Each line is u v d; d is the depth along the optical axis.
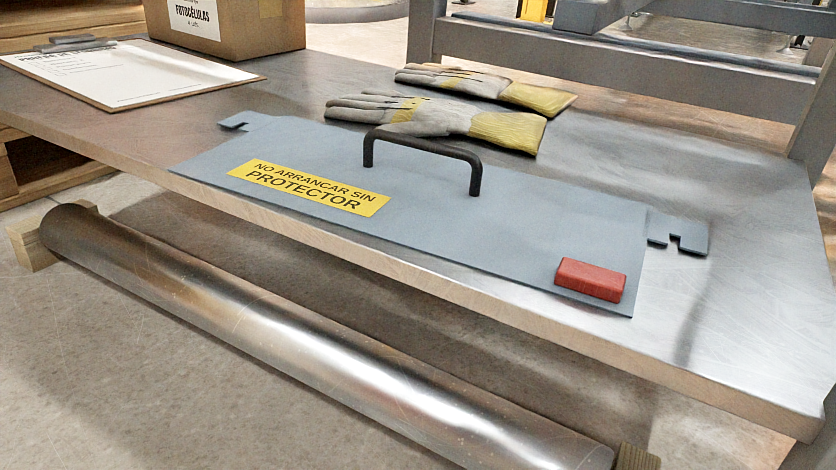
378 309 0.805
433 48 1.110
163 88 0.675
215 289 0.668
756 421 0.304
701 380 0.310
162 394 0.639
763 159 0.627
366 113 0.624
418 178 0.500
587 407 0.671
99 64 0.745
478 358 0.731
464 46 1.075
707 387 0.310
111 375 0.658
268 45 0.863
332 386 0.587
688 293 0.379
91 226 0.767
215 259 0.885
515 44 1.023
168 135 0.555
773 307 0.372
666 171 0.573
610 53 0.948
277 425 0.613
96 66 0.736
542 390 0.690
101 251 0.740
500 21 1.084
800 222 0.490
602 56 0.956
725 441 0.641
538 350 0.754
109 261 0.732
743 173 0.584
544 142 0.621
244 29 0.814
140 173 0.506
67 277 0.816
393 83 0.789
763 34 3.598
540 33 1.020
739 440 0.644
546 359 0.740
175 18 0.855
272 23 0.855
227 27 0.798
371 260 0.402
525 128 0.616
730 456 0.623
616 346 0.329
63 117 0.577
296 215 0.432
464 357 0.731
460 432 0.525
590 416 0.659
